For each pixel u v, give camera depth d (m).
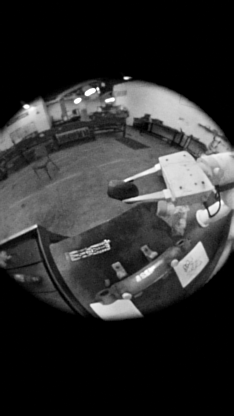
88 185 1.701
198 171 0.117
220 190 0.105
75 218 1.313
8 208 1.350
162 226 0.379
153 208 0.437
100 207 1.429
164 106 2.454
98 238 0.355
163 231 0.365
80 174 1.897
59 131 2.227
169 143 3.180
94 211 1.387
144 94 2.532
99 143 2.979
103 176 1.845
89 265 0.286
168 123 3.134
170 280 0.222
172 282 0.213
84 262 0.292
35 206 1.416
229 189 0.086
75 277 0.249
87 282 0.239
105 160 2.215
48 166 2.186
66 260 0.290
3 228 1.049
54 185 1.722
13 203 1.439
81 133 2.585
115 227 0.384
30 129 3.900
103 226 0.387
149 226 0.383
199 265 0.230
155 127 4.003
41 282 0.231
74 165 2.118
